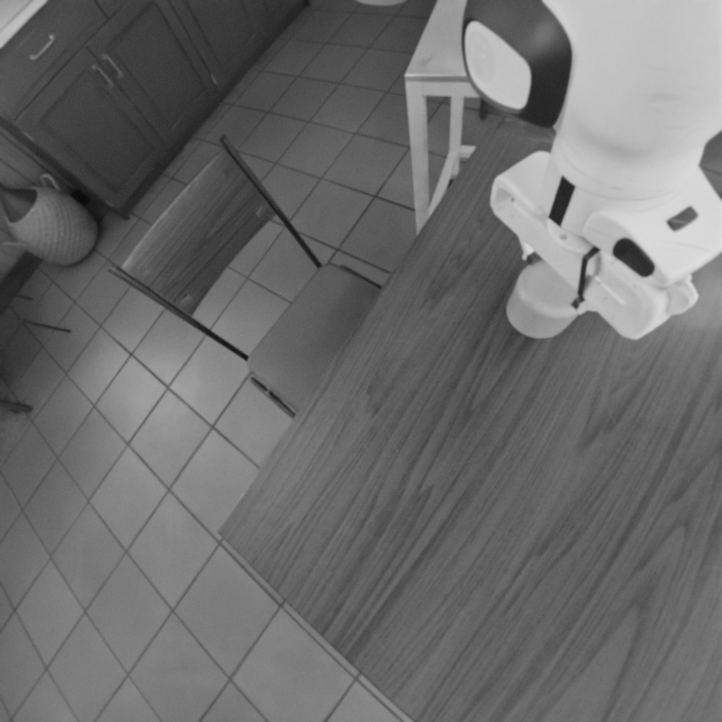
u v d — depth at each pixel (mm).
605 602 344
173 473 1381
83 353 1757
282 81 2009
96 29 1424
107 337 1740
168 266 722
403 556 419
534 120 217
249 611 1129
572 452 401
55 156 1551
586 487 385
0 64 1243
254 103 2015
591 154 203
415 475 446
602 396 410
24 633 1342
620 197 210
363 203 1536
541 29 177
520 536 390
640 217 216
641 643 321
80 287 1937
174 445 1422
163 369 1565
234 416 1384
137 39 1567
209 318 1580
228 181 721
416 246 553
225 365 1474
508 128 1443
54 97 1436
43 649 1295
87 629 1270
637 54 144
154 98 1765
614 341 425
